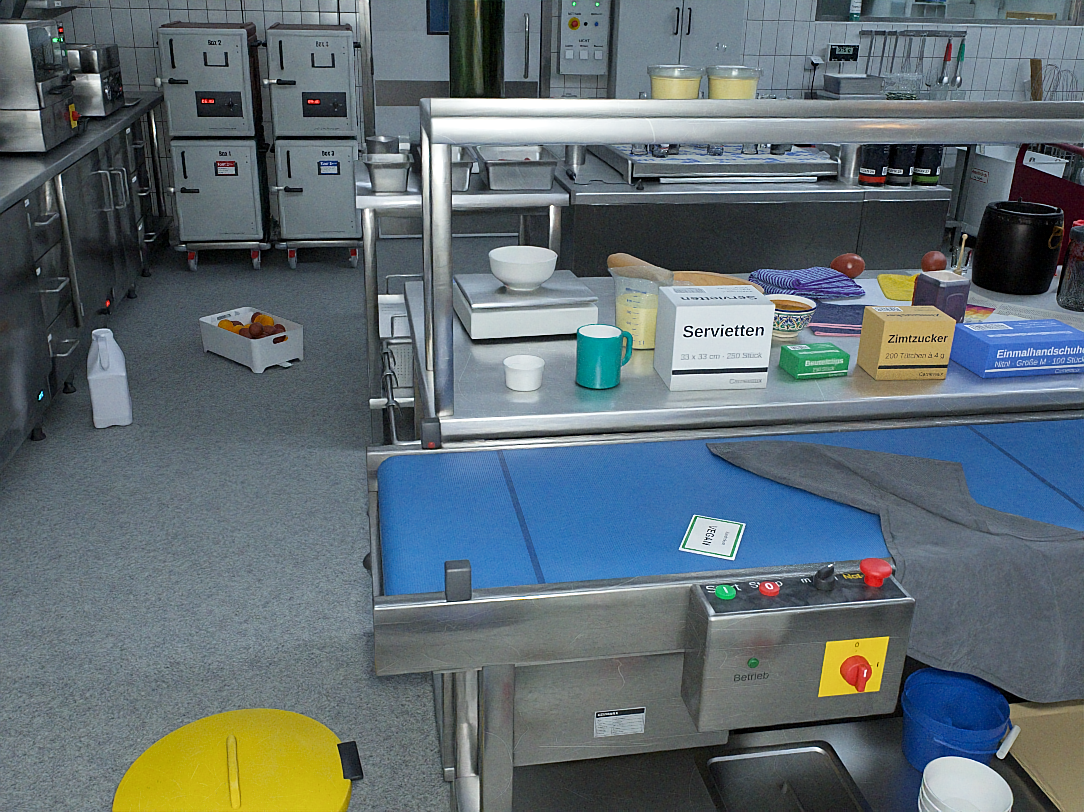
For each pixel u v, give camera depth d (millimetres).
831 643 1218
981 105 1569
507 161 3299
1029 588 1320
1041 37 6716
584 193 3347
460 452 1587
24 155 3777
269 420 3815
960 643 1340
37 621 2607
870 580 1241
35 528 3040
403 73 6123
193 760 1517
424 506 1422
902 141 1570
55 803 2040
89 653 2490
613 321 2088
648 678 1356
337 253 6136
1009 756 1881
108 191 4496
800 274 2339
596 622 1240
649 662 1346
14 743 2195
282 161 5517
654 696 1369
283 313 5025
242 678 2415
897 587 1241
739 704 1230
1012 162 6077
